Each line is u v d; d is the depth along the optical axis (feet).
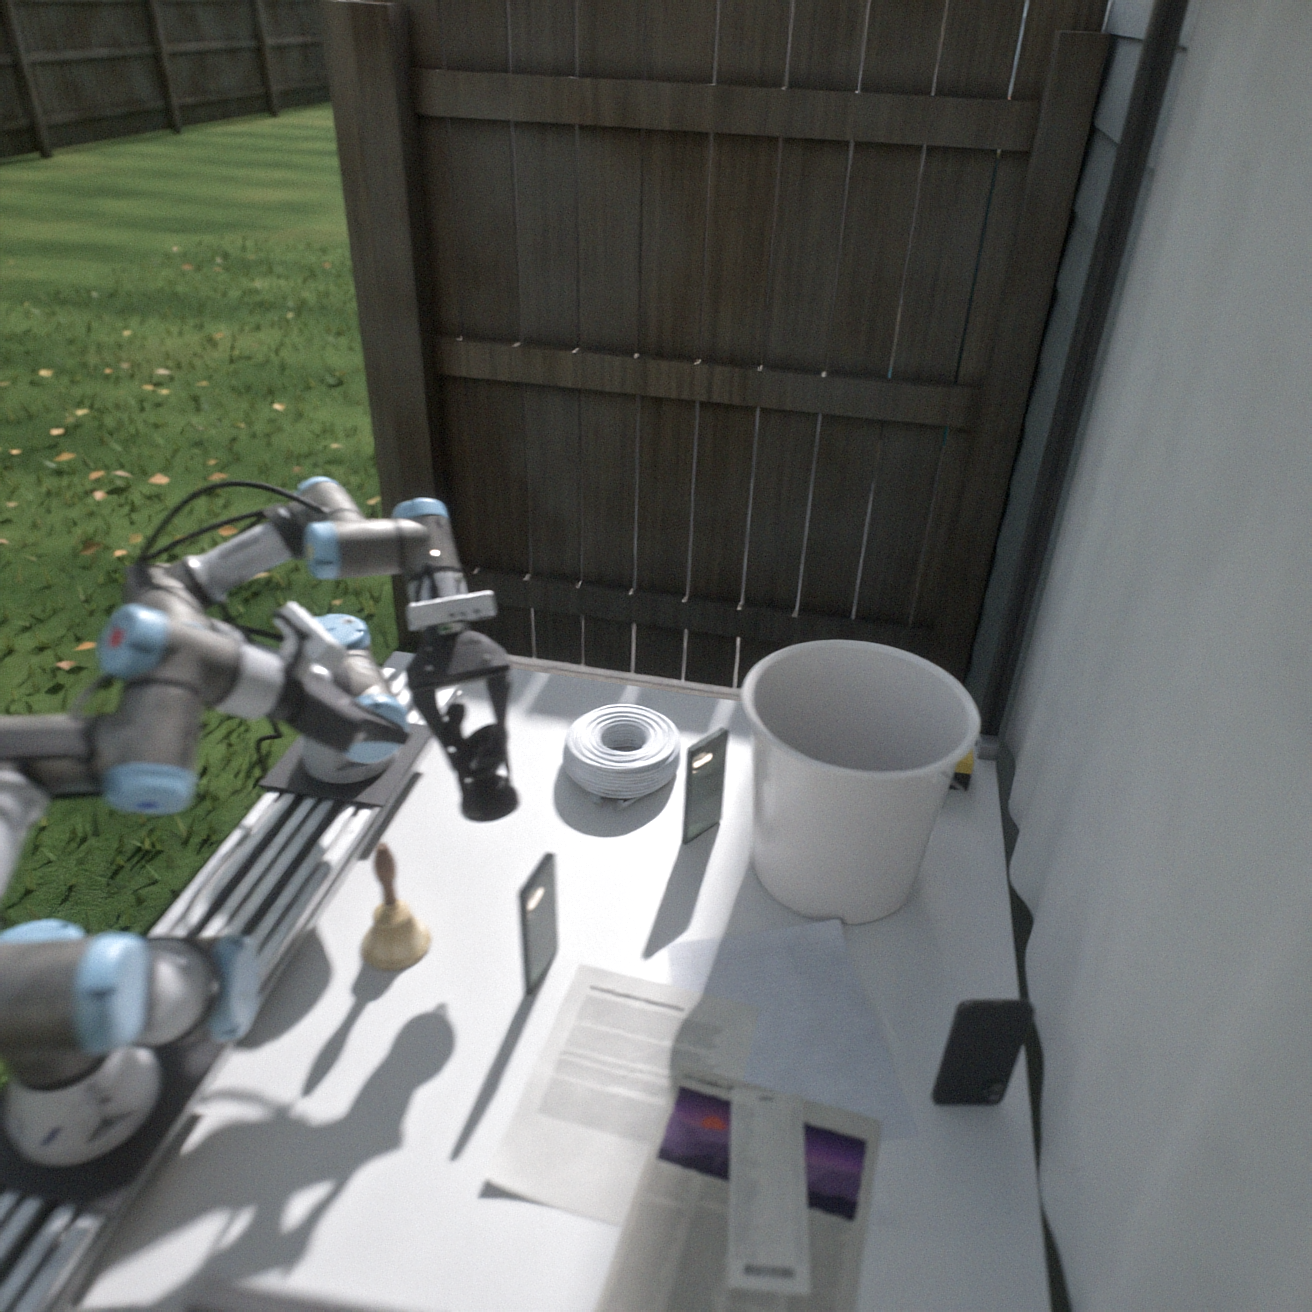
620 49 7.352
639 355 8.446
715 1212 3.185
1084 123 6.629
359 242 8.551
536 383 8.671
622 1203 3.203
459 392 9.014
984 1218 3.201
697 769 4.366
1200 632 2.706
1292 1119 1.900
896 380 8.105
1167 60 3.583
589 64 7.444
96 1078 3.068
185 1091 3.311
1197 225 3.266
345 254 25.602
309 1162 3.284
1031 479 7.173
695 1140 3.380
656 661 10.056
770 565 9.257
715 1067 3.613
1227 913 2.272
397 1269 3.020
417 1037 3.685
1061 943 3.608
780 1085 3.562
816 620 9.284
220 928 3.911
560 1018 3.769
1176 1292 2.286
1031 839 4.230
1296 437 2.246
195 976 2.816
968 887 4.394
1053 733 4.028
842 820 3.839
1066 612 4.230
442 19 7.502
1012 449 7.817
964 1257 3.099
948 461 8.415
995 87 7.001
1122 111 5.811
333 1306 1.646
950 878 4.435
